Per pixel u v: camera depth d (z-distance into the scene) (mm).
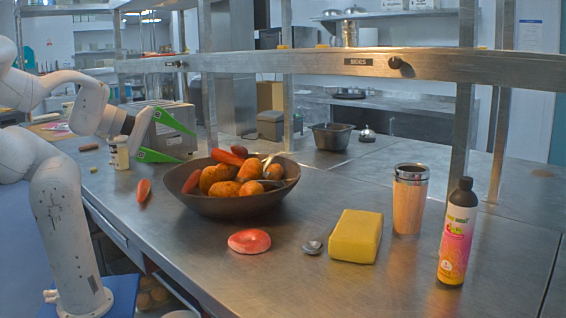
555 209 899
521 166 1285
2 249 2393
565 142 2717
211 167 999
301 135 1847
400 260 726
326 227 885
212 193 970
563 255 675
